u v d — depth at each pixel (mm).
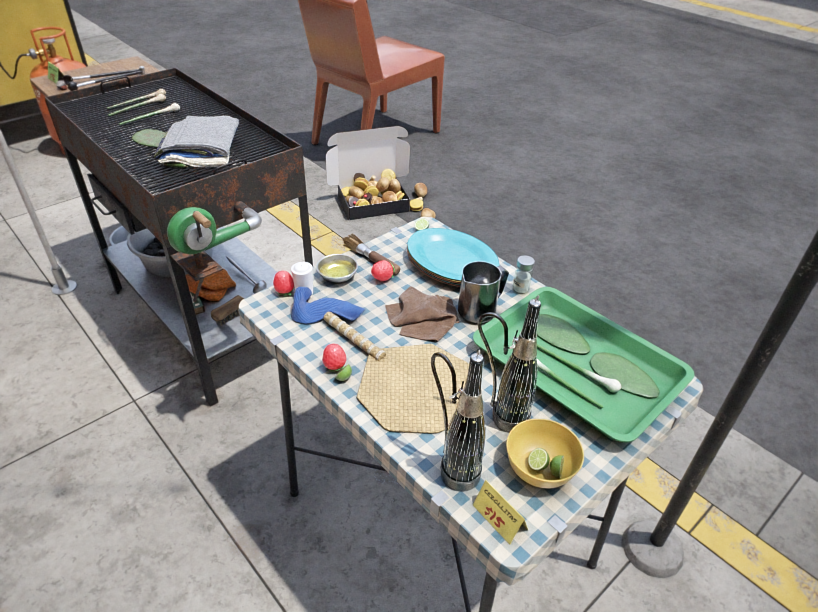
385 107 4190
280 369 1553
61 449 2046
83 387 2254
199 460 2027
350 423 1200
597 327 1378
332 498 1933
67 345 2417
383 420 1178
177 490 1940
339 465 2027
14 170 2309
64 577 1721
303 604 1683
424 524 1874
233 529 1845
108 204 2020
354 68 3319
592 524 1889
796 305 1188
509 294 1492
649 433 1180
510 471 1106
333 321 1366
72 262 2826
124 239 2887
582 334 1384
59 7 3449
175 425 2134
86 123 2035
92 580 1717
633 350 1330
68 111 2105
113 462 2013
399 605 1688
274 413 2186
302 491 1950
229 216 1841
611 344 1359
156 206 1666
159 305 2279
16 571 1731
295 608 1674
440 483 1083
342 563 1774
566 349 1337
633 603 1709
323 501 1925
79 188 2326
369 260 1582
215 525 1853
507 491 1075
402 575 1752
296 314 1385
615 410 1217
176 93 2256
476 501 1044
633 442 1163
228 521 1864
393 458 1121
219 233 1710
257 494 1937
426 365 1292
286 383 1590
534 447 1140
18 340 2431
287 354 1316
